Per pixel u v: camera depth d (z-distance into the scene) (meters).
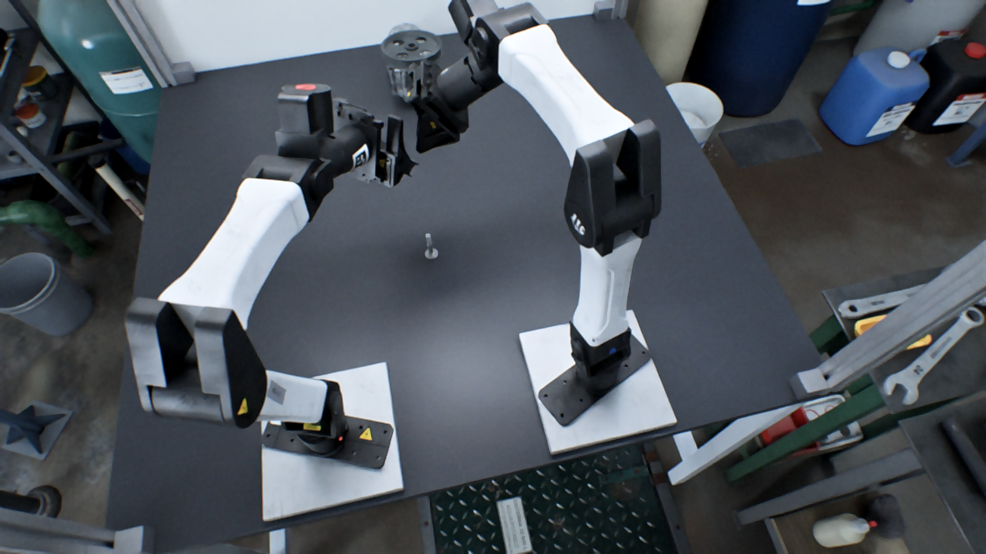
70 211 2.038
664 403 0.875
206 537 0.787
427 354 0.938
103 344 1.902
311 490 0.806
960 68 2.186
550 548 1.570
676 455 1.705
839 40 2.795
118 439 0.861
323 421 0.730
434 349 0.943
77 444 1.719
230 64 1.330
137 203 1.842
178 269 1.028
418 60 1.125
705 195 1.120
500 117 1.239
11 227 2.171
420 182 1.138
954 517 0.815
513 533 1.588
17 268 1.833
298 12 1.260
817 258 2.088
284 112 0.619
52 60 2.034
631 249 0.634
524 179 1.142
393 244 1.057
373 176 0.764
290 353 0.939
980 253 0.579
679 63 2.232
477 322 0.970
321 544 1.573
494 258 1.040
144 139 1.790
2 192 2.260
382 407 0.872
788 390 0.903
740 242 1.059
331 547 1.569
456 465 0.842
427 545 1.571
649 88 1.290
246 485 0.825
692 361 0.931
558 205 1.106
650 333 0.958
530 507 1.628
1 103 1.683
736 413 0.883
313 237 1.066
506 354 0.938
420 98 0.721
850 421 1.093
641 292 1.001
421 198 1.116
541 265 1.032
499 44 0.613
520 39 0.609
